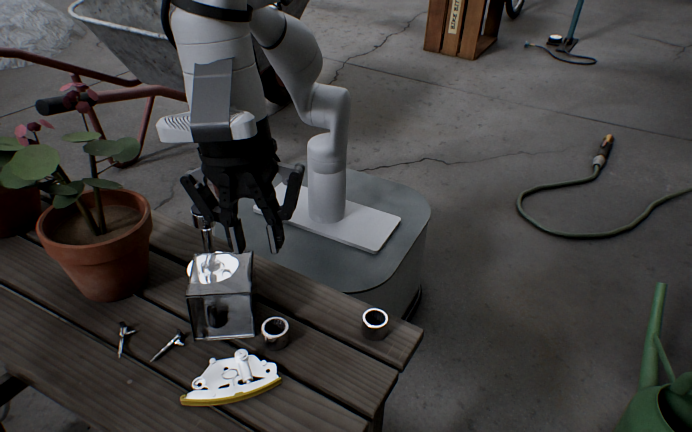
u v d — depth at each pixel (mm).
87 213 675
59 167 615
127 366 648
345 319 714
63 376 637
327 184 1231
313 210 1290
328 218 1289
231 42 489
